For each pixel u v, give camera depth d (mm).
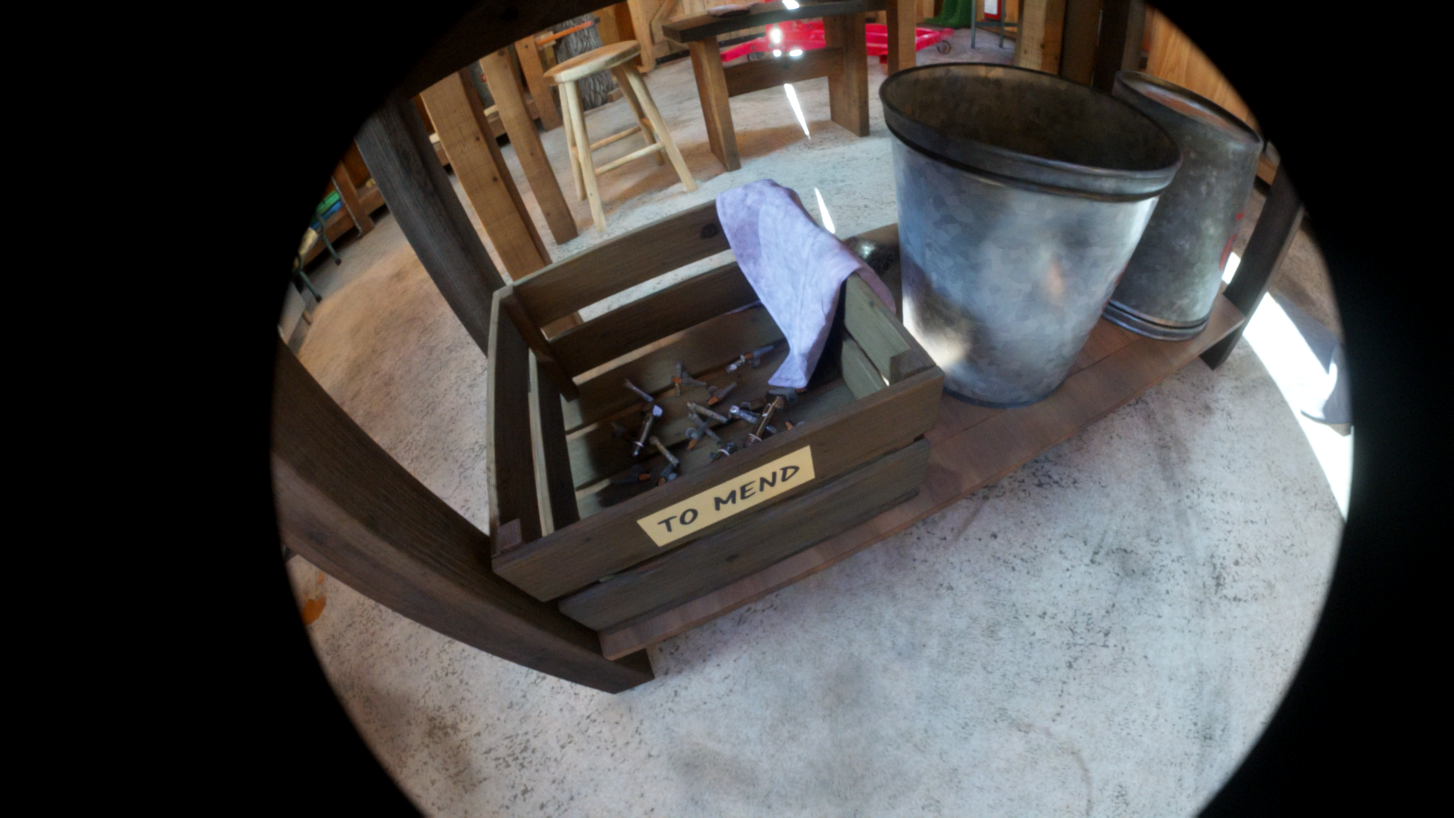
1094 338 620
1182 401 721
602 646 442
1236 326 630
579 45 1662
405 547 217
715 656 572
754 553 434
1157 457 667
